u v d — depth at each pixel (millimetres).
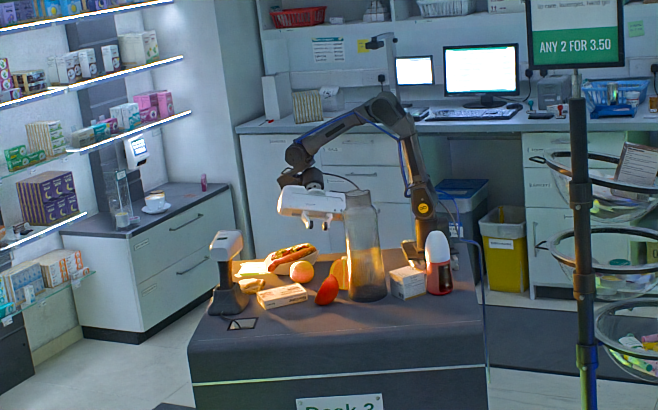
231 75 5296
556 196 4580
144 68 5019
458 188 5101
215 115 5336
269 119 5395
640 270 2250
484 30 5144
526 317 4604
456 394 2164
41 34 4701
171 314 5060
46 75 4739
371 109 2454
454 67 5074
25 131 4628
